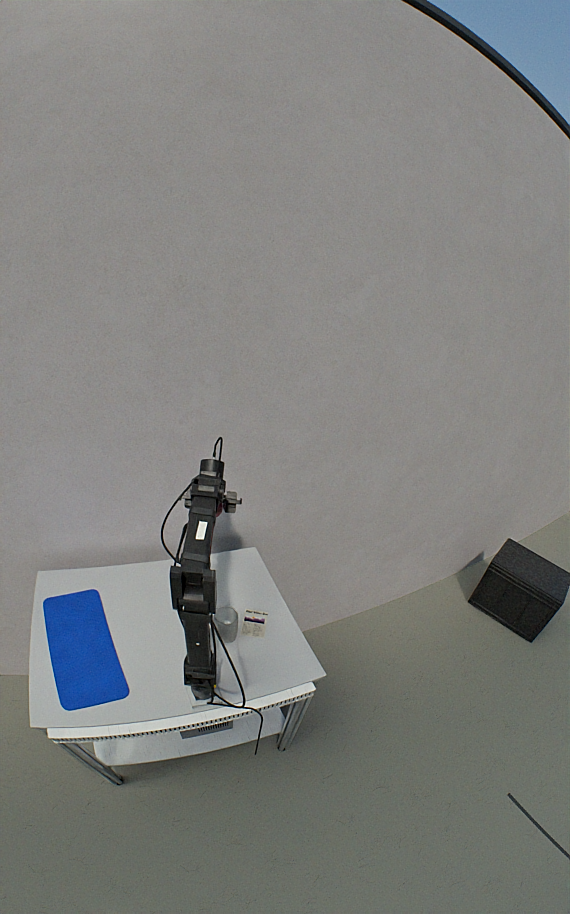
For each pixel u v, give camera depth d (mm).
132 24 428
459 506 2070
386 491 1664
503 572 2023
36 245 665
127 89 557
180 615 622
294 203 922
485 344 1547
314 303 1100
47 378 830
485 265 1341
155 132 662
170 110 644
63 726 548
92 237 731
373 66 757
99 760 770
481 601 2174
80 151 599
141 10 404
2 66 316
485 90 924
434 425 1616
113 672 746
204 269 908
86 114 548
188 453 1135
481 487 2105
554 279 1611
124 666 778
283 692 816
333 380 1261
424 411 1543
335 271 1079
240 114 724
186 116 671
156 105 619
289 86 723
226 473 1233
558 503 3202
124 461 1044
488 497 2219
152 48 507
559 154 1239
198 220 837
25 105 442
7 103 406
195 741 1042
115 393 945
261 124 762
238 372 1093
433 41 742
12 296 689
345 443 1415
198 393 1064
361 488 1574
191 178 771
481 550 2597
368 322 1218
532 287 1546
